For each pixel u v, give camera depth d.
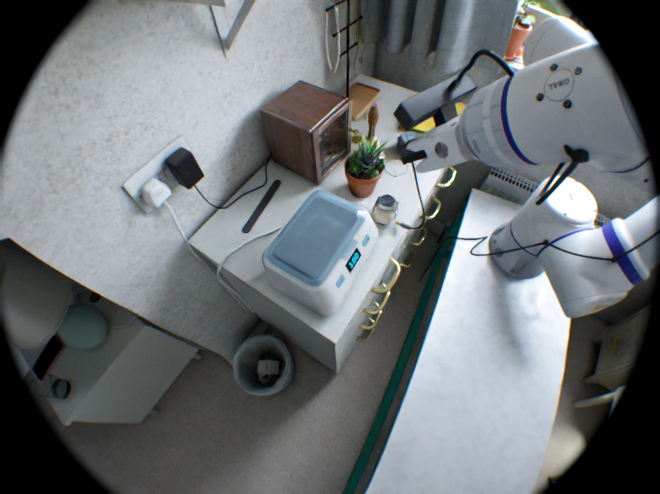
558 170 0.335
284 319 0.799
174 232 0.641
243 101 0.632
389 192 0.710
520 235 0.779
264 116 0.649
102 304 0.899
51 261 0.423
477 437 0.653
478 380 0.722
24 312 0.533
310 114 0.621
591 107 0.182
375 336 1.353
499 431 0.655
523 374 0.719
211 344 1.028
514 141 0.259
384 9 0.806
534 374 0.716
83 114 0.374
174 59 0.452
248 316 1.189
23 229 0.363
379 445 1.122
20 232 0.360
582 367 1.205
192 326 0.873
